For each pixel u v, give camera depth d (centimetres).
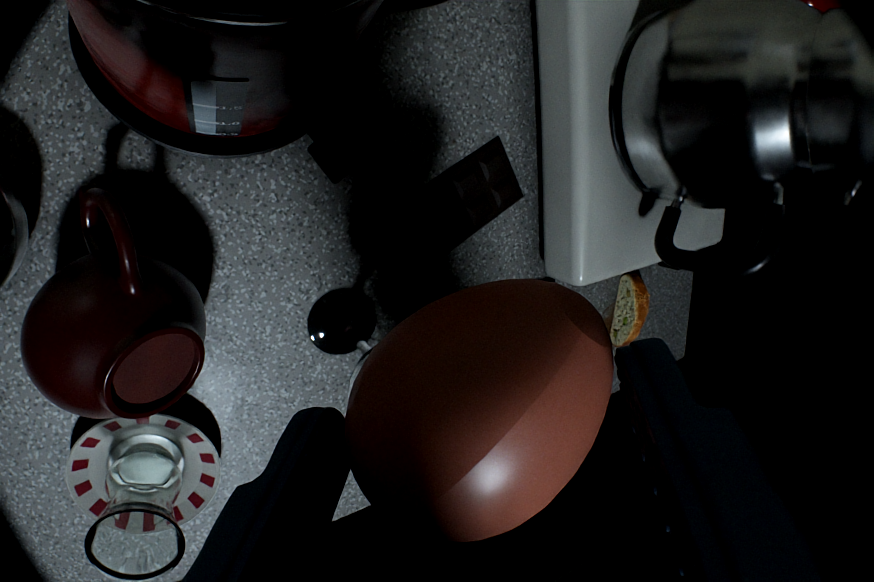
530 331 8.5
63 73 22.6
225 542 7.9
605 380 8.9
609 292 50.8
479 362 8.4
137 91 17.8
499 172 38.7
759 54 24.6
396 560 76.1
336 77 28.9
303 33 11.9
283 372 34.6
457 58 34.5
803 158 25.7
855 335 192.6
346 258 34.6
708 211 45.2
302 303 33.9
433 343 9.0
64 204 24.6
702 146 29.2
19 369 25.3
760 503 5.3
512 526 9.5
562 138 35.8
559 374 8.2
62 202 24.5
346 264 34.8
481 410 8.2
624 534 150.1
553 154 37.3
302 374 35.4
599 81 33.5
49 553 28.5
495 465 8.2
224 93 15.7
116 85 19.3
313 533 9.4
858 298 193.7
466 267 40.3
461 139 36.6
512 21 35.9
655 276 54.3
